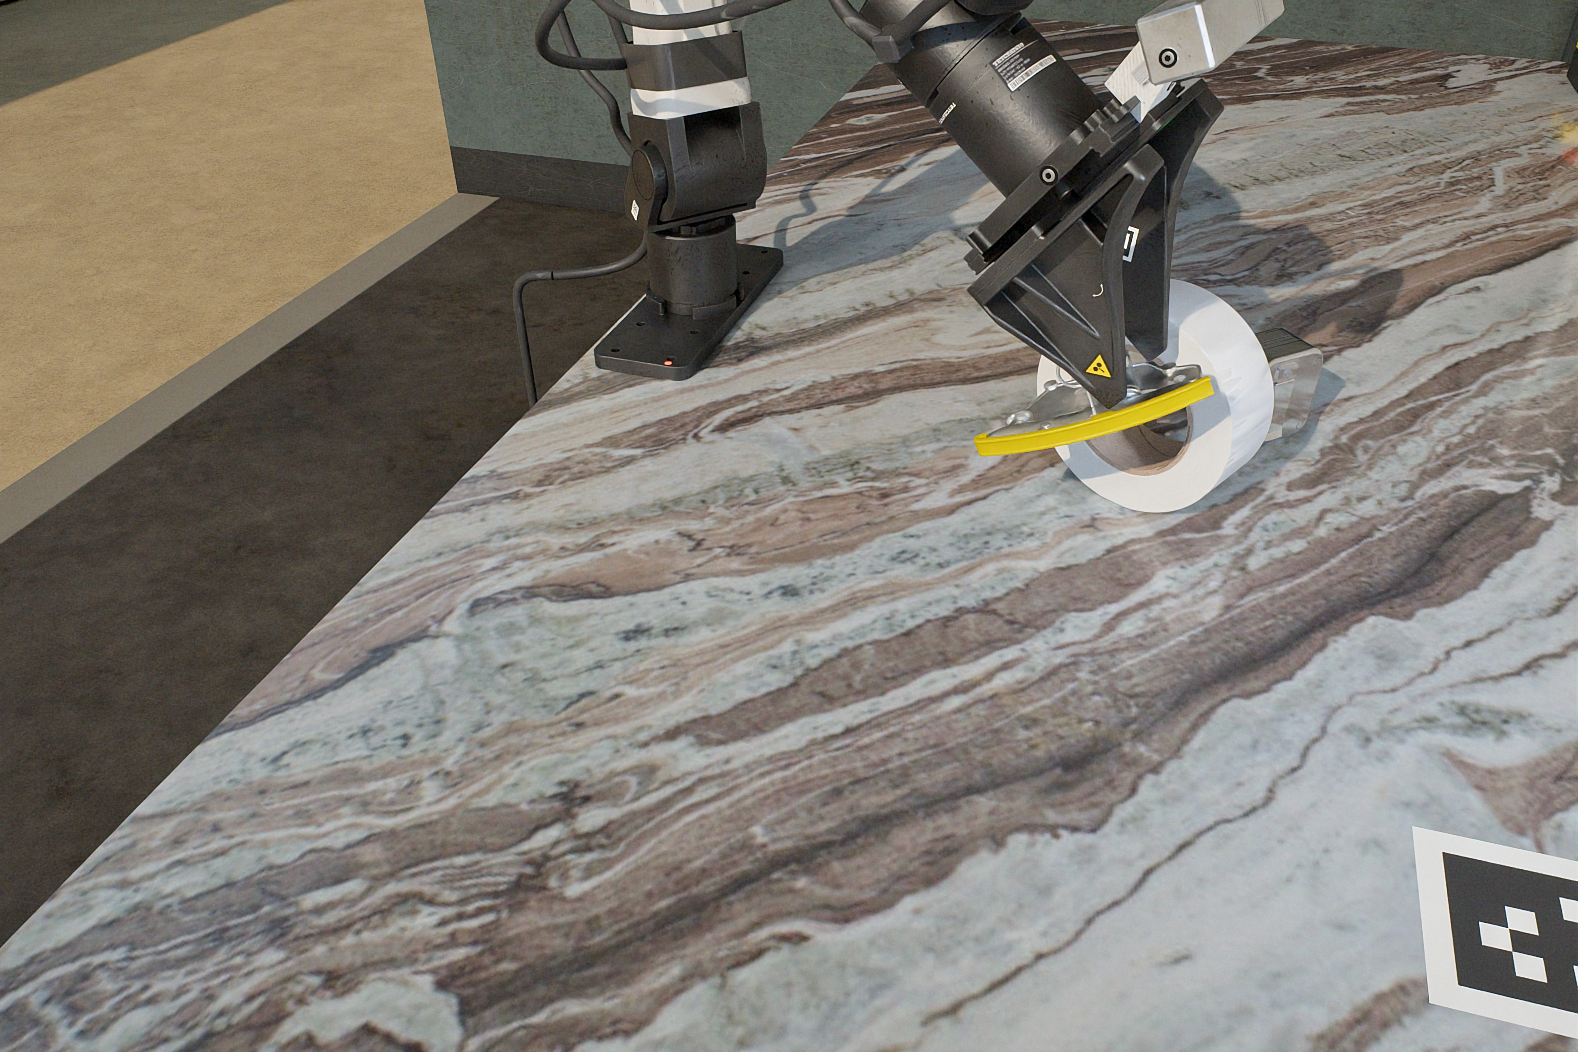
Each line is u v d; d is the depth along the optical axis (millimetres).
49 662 1770
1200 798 496
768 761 516
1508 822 482
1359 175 1073
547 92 3028
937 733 528
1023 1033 413
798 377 786
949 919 451
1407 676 552
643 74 741
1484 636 573
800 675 559
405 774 512
